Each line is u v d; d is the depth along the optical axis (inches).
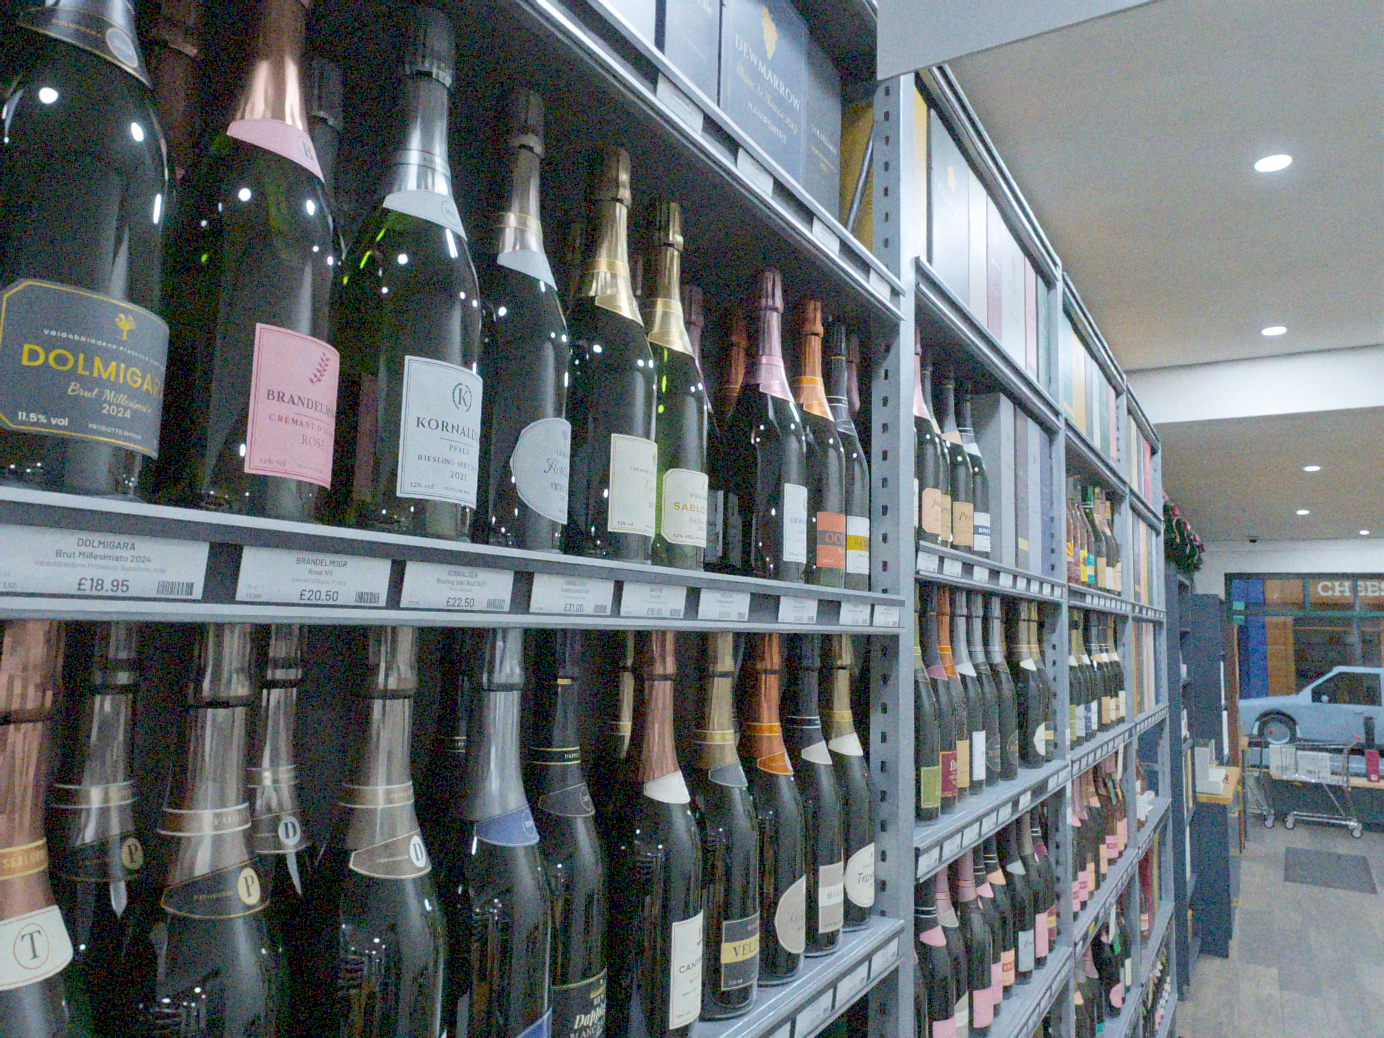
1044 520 75.20
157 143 15.66
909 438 45.33
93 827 19.07
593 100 28.05
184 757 17.29
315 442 18.12
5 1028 13.35
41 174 14.12
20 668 14.36
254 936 17.10
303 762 34.96
